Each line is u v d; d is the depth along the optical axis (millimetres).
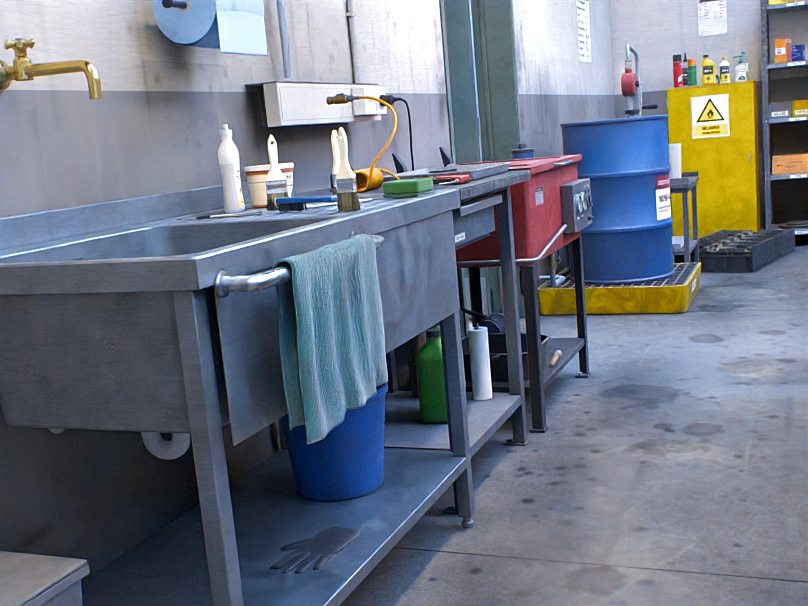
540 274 5662
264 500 2435
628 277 5373
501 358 3484
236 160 2448
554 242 3595
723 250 6326
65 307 1606
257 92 2792
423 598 2284
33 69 1856
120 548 2213
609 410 3607
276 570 2028
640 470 2976
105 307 1575
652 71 7741
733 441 3157
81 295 1588
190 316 1485
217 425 1533
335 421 1672
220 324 1516
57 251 1897
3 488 1898
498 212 3178
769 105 7121
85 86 2130
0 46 1908
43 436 1998
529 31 5520
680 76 7329
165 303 1530
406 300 2210
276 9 2899
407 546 2579
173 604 1917
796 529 2472
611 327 5010
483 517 2726
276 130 2888
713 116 7210
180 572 2061
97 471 2147
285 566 2044
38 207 1995
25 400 1686
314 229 1794
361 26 3448
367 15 3496
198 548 2177
